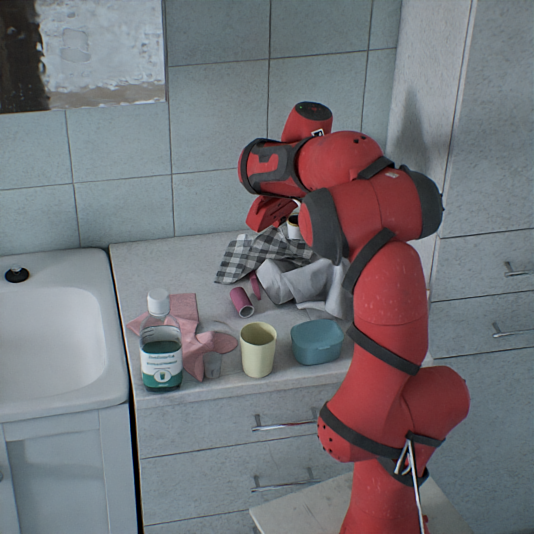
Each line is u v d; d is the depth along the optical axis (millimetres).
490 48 1909
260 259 2337
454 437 2522
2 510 2203
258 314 2255
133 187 2353
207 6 2136
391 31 2252
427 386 1773
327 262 2214
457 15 1932
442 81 2037
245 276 2349
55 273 2343
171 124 2278
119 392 2075
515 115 2006
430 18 2064
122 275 2343
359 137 1746
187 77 2220
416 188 1694
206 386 2091
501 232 2173
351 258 1685
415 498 1881
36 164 2272
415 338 1683
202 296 2295
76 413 2085
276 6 2166
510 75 1951
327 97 2315
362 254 1648
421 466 1821
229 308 2267
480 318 2305
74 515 2268
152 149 2305
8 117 2195
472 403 2463
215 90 2250
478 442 2550
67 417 2086
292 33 2208
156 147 2304
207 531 2364
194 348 2149
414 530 1903
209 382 2100
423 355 1711
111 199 2361
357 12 2210
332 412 1737
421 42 2125
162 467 2214
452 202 2099
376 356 1681
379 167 1728
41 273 2342
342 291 2218
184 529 2344
